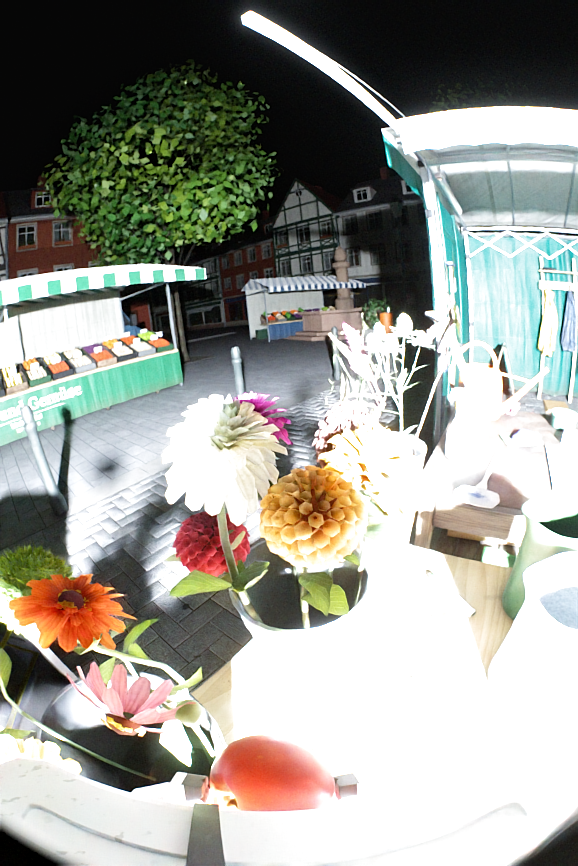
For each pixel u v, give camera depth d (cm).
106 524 199.6
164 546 179.4
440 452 97.9
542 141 74.0
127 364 529.1
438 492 77.0
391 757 23.5
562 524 42.7
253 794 5.9
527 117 72.3
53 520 200.1
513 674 25.7
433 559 62.2
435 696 32.0
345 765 23.5
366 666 40.4
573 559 29.2
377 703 33.2
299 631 26.2
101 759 15.4
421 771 19.9
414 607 50.8
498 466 83.5
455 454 90.0
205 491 21.1
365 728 29.3
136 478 267.9
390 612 50.9
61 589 13.9
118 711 9.3
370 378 48.3
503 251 344.6
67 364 464.2
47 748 5.6
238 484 20.8
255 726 31.0
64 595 13.3
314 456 285.4
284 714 33.1
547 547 35.0
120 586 143.2
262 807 5.3
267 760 7.6
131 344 572.2
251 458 21.7
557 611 30.9
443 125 97.5
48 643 10.4
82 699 19.3
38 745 5.3
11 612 12.7
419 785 17.7
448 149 213.7
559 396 359.0
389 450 25.2
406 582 57.5
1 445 352.1
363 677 38.4
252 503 22.4
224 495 20.6
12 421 366.8
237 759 7.7
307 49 52.5
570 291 285.4
